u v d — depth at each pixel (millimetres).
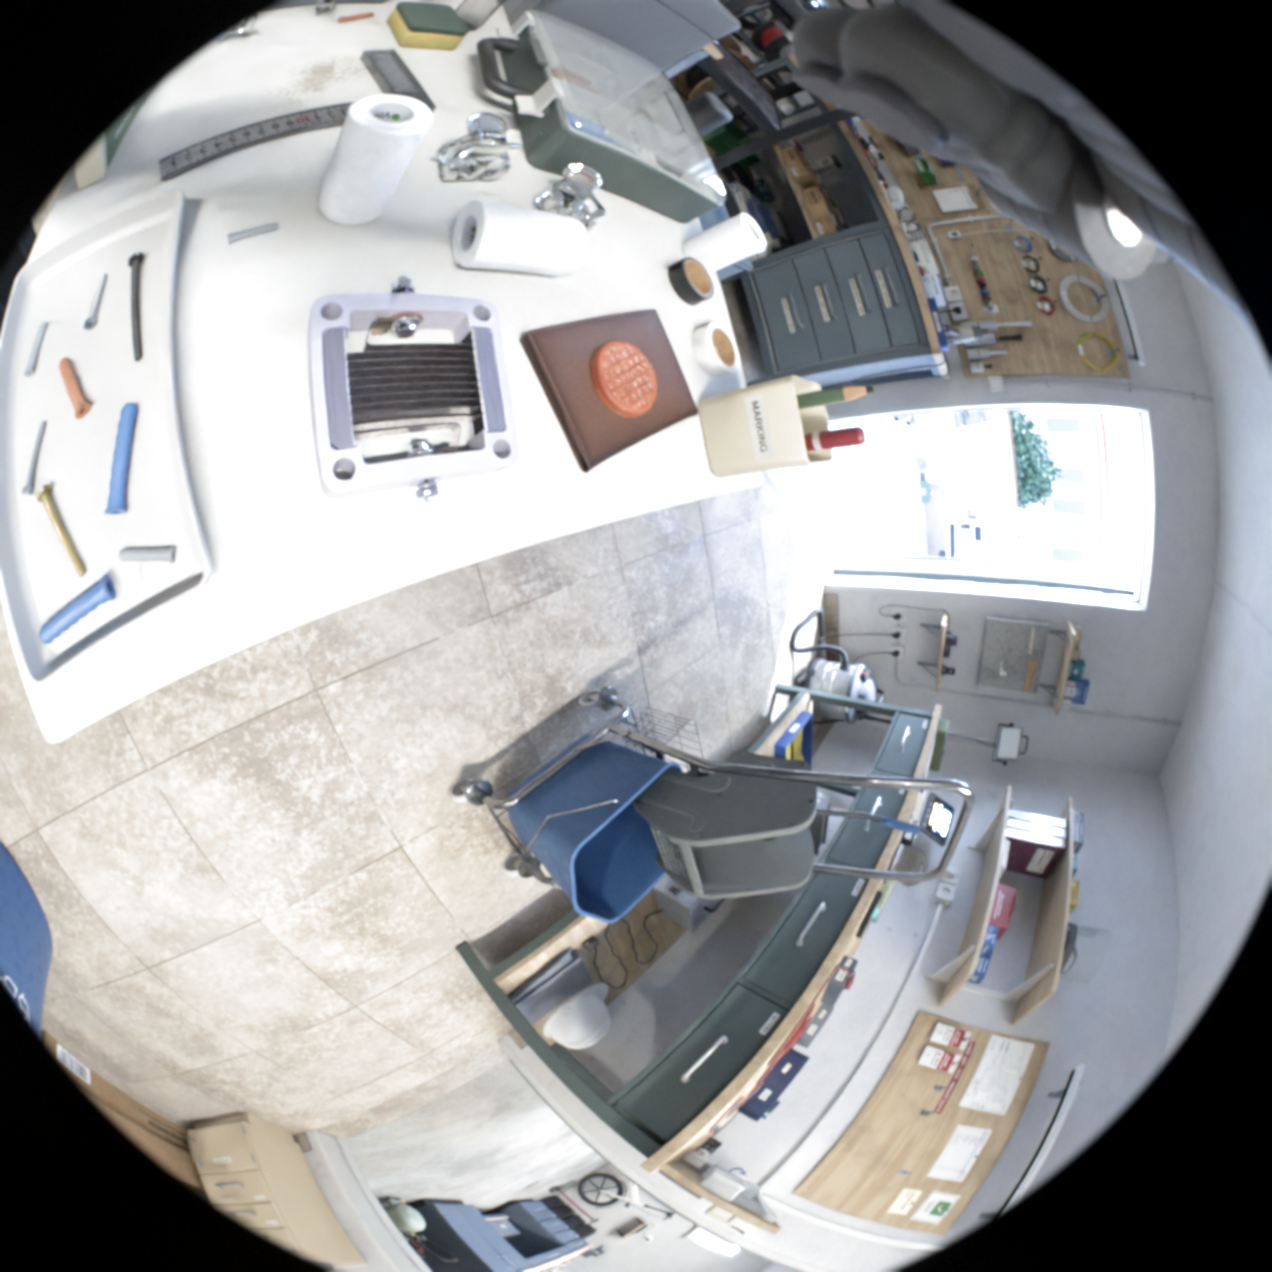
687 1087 507
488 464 199
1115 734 1132
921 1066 570
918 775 1160
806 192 1058
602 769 913
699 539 1517
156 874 427
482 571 968
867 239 988
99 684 90
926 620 1994
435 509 204
